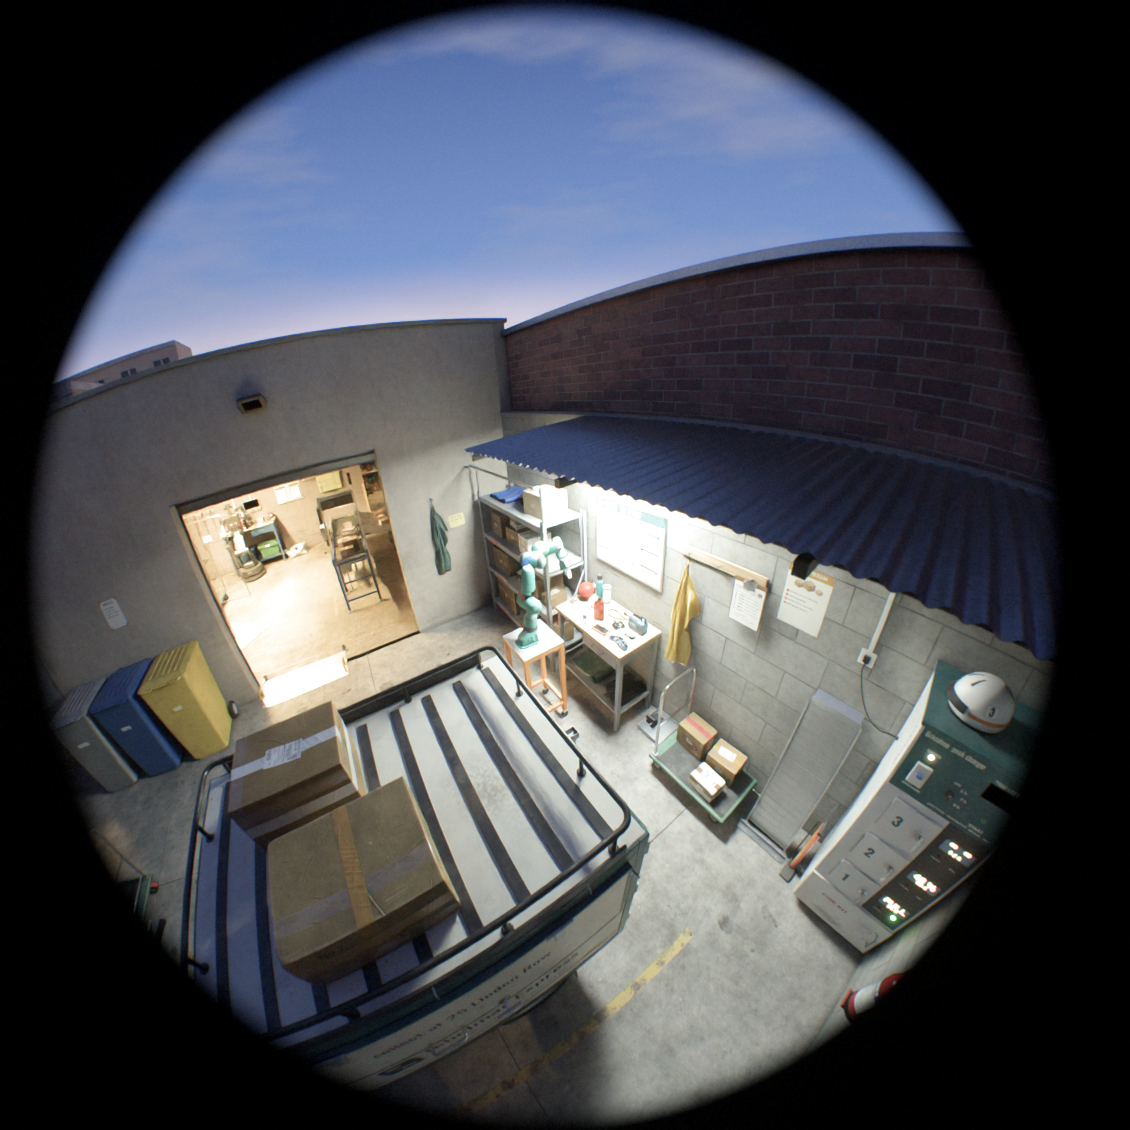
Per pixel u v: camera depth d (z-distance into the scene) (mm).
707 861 2014
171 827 2100
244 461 2888
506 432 4277
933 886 927
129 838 1890
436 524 4188
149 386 2174
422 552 4274
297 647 4444
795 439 1502
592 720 3200
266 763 895
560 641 2888
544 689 3491
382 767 1174
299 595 5774
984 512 707
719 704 2532
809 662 1826
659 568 2705
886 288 1096
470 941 645
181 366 2295
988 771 762
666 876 1977
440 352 3617
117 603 2444
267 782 839
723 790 2294
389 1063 635
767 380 1749
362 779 1097
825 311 1365
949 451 1094
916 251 924
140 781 2415
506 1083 1065
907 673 1345
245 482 3105
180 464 2542
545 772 1139
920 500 841
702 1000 1327
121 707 2162
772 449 1396
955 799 873
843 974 1213
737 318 1765
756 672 2175
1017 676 887
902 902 1059
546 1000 1432
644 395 2541
